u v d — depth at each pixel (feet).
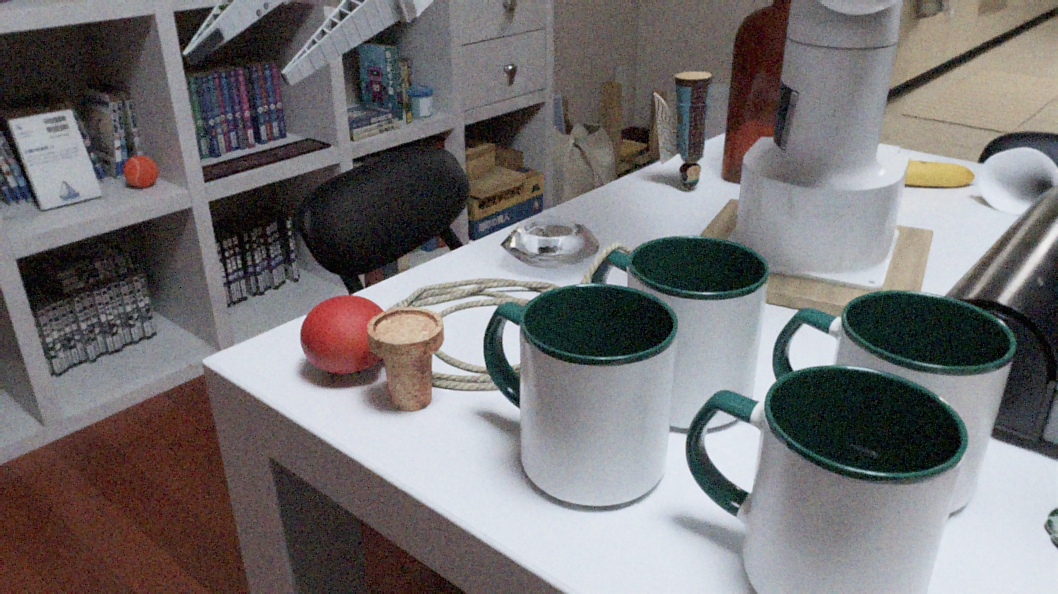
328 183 3.147
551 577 1.348
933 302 1.531
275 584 2.116
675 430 1.692
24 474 5.174
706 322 1.561
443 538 1.510
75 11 4.834
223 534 4.709
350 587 2.229
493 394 1.807
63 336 5.928
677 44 10.501
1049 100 13.051
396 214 3.323
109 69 5.835
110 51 5.732
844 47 2.009
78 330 5.997
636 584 1.332
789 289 2.153
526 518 1.466
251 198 7.181
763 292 1.600
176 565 4.502
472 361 1.927
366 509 1.663
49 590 4.350
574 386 1.367
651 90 10.974
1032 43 17.232
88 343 6.034
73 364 6.044
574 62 10.017
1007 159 2.758
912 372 1.331
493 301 2.159
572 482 1.454
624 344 1.603
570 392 1.375
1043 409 1.580
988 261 1.798
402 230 3.325
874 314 1.552
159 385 5.934
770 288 2.158
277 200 7.360
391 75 7.038
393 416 1.737
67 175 5.419
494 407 1.764
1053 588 1.323
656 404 1.419
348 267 3.061
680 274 1.803
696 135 2.790
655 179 3.024
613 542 1.414
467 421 1.720
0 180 5.337
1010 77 14.486
